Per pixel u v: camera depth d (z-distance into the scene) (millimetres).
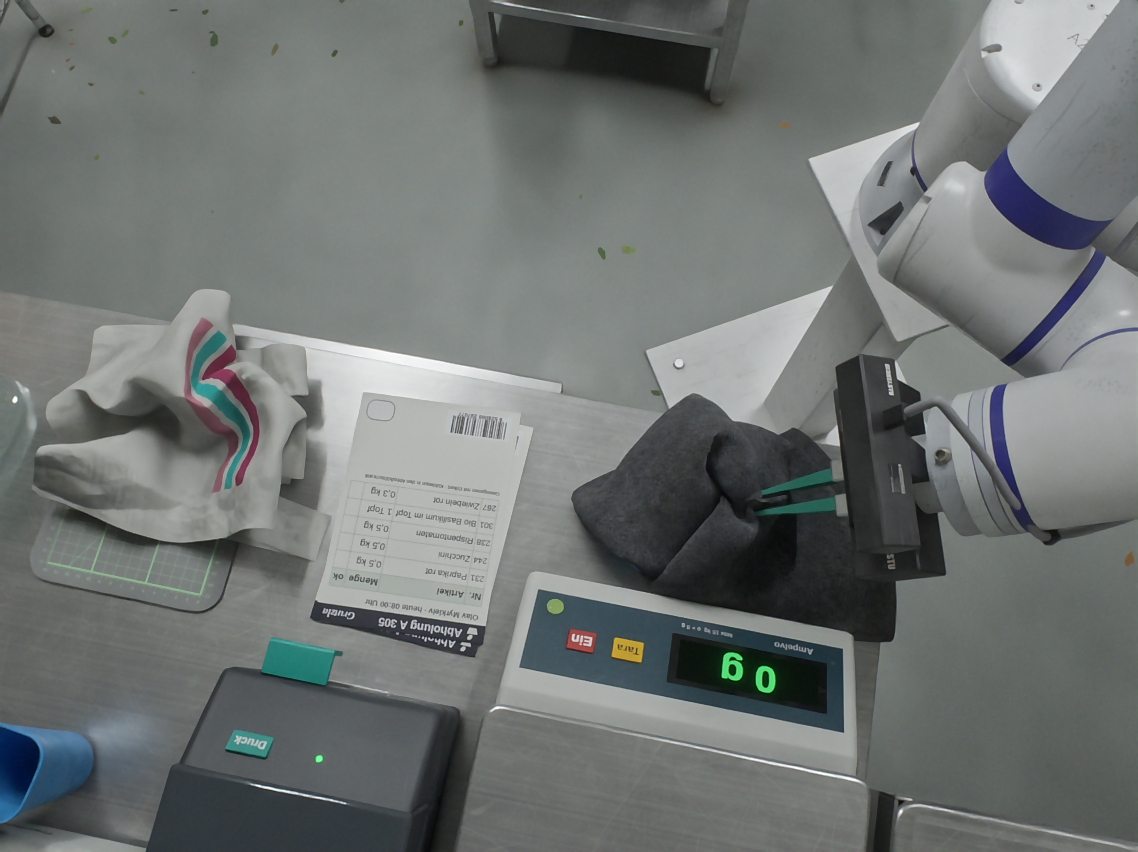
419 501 827
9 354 869
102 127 1969
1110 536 1725
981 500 590
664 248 1888
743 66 2005
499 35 2028
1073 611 1688
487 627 799
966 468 590
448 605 802
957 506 604
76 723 779
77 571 811
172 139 1961
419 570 810
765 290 1862
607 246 1890
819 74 1998
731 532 723
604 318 1847
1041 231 614
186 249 1891
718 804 653
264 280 1872
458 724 767
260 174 1937
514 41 2024
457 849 646
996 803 1600
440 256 1885
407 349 1830
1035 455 565
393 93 1990
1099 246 814
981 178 651
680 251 1886
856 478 583
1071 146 575
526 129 1964
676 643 732
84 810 761
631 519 755
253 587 810
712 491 732
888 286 1012
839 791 655
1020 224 618
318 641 797
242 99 1987
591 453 841
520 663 710
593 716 691
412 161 1944
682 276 1871
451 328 1842
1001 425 581
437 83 1996
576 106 1979
